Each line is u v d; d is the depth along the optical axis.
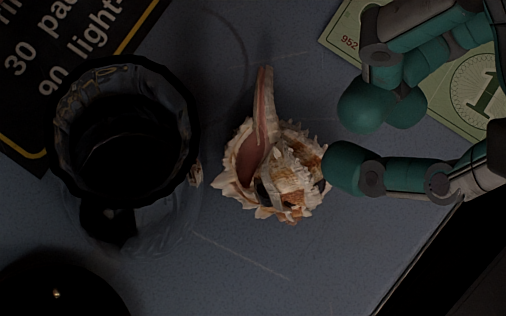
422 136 0.721
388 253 0.709
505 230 1.388
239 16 0.725
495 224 1.407
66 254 0.695
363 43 0.457
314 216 0.709
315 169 0.665
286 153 0.662
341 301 0.702
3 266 0.691
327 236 0.708
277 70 0.721
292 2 0.728
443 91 0.726
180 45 0.719
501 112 0.725
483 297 1.359
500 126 0.372
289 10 0.727
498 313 1.357
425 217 0.714
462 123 0.723
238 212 0.706
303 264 0.704
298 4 0.728
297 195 0.662
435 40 0.492
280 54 0.723
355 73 0.724
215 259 0.701
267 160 0.665
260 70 0.672
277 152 0.660
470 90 0.727
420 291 1.409
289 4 0.728
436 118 0.723
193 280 0.698
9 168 0.700
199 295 0.697
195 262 0.700
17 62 0.709
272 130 0.666
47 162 0.701
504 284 1.363
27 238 0.695
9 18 0.713
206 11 0.723
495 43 0.420
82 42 0.714
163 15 0.721
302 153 0.665
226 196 0.681
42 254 0.694
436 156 0.720
